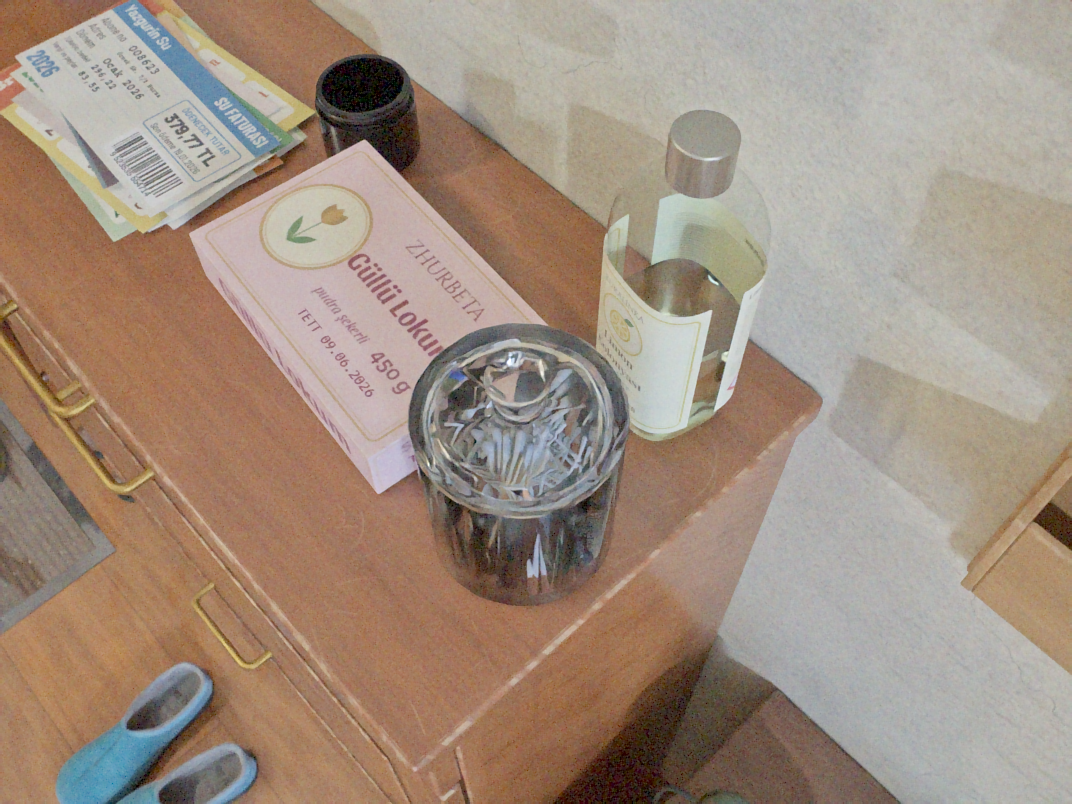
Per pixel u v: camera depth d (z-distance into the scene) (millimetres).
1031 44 389
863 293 547
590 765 943
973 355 512
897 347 551
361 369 583
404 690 531
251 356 641
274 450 606
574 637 559
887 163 480
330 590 560
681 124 454
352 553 571
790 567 792
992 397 519
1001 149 428
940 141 450
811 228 547
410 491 591
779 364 637
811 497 708
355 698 529
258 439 610
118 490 802
